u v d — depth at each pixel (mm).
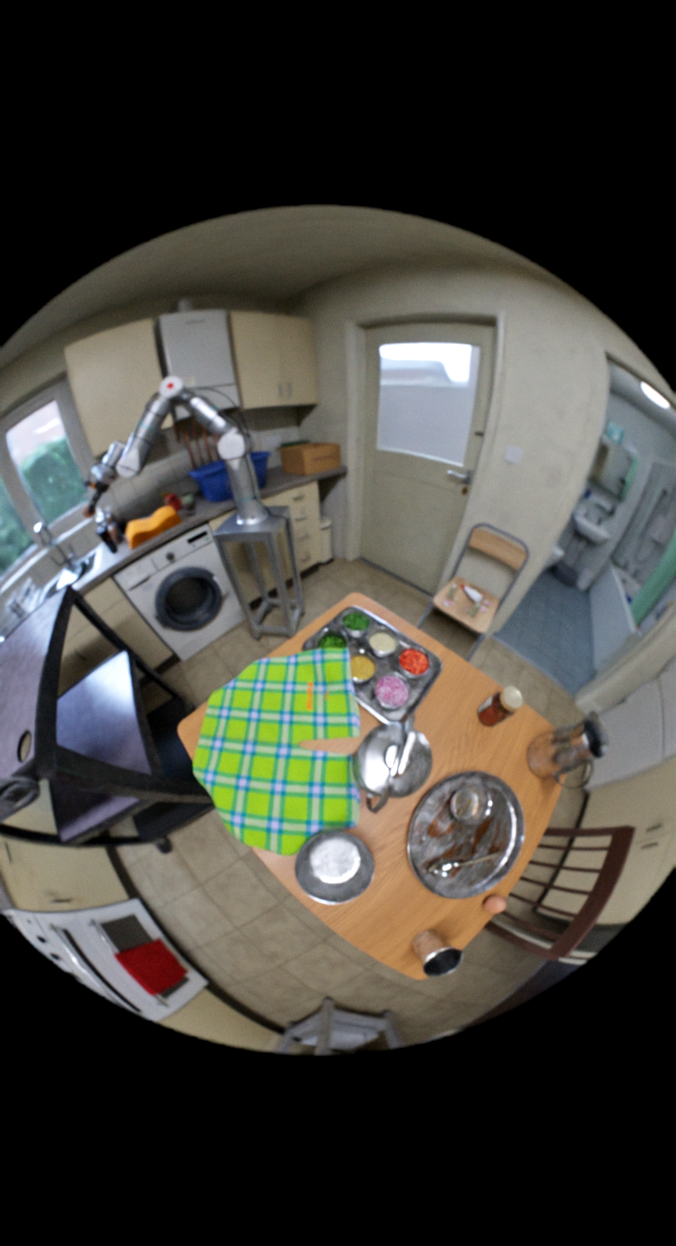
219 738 506
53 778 202
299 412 1479
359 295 484
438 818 362
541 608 1701
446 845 321
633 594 1250
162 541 981
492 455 830
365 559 2223
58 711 604
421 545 1662
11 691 251
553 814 690
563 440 502
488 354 484
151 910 488
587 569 1774
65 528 926
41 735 210
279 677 612
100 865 479
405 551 1814
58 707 616
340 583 2013
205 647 1636
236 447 735
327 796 418
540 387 408
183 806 794
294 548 1328
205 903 592
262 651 1587
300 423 1557
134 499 1135
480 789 363
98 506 992
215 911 569
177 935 415
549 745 341
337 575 2090
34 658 313
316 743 497
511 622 1617
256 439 1465
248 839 358
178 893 604
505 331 288
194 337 537
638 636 718
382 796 273
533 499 804
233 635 1696
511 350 359
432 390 858
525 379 432
